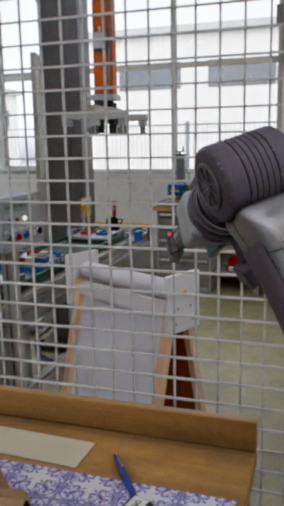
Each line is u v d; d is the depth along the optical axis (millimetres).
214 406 3196
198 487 752
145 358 1821
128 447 854
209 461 813
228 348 4087
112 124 3366
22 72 993
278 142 457
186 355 1846
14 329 1934
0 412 966
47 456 831
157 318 1794
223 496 732
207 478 772
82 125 3848
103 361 1967
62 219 3946
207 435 852
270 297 465
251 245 459
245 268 548
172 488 751
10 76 6466
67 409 922
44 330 4539
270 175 453
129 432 893
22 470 794
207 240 559
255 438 829
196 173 488
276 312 465
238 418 836
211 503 713
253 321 942
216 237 548
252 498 2368
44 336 4420
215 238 548
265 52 858
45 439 879
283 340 4228
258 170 449
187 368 1867
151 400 1789
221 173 446
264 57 5618
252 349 4058
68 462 815
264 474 2536
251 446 833
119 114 3043
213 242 559
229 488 749
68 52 3708
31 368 3447
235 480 766
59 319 4105
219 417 841
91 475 779
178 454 833
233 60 5716
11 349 1955
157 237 5629
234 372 3661
